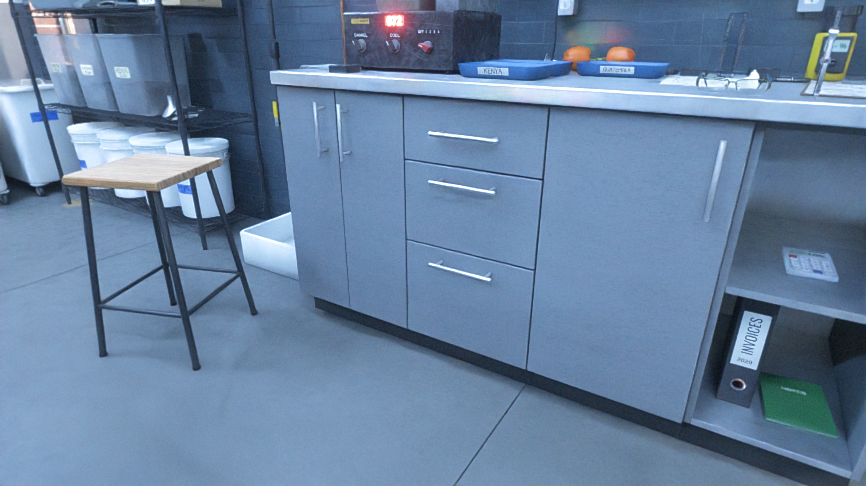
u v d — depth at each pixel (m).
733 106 0.974
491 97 1.230
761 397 1.330
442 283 1.533
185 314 1.581
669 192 1.106
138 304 2.032
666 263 1.160
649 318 1.225
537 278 1.352
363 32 1.562
